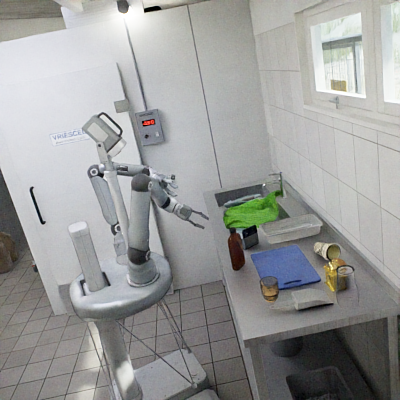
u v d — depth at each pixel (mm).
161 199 1904
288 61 2266
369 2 1369
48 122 2974
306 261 1886
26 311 3736
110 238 3302
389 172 1386
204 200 3020
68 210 3198
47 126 2982
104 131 1799
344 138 1709
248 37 2978
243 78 3067
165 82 3028
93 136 1806
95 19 2962
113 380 2445
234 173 3297
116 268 2098
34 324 3499
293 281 1758
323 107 1947
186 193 3316
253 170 3303
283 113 2607
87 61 2936
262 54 2835
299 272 1808
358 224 1754
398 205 1372
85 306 1825
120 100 2955
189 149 3203
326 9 1724
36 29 4373
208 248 3489
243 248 2140
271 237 2115
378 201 1515
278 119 2770
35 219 3198
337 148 1811
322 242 2052
